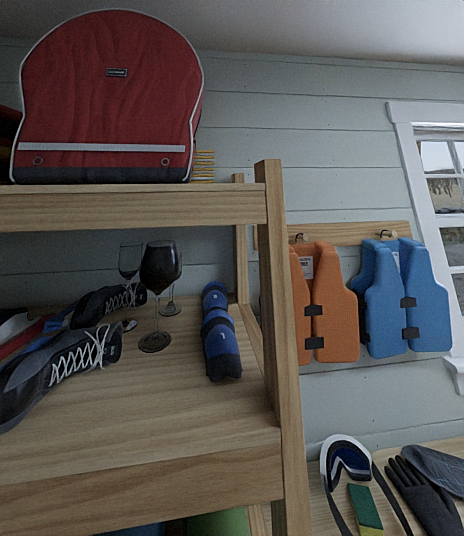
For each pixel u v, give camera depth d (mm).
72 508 291
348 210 949
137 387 414
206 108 1001
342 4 835
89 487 299
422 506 570
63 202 390
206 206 417
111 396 396
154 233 834
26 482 293
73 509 291
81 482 299
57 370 397
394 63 1209
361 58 1184
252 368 454
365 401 768
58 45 490
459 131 1237
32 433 337
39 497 291
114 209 397
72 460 303
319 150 1011
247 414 361
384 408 769
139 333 571
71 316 547
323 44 1065
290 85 1089
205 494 310
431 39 1039
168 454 315
